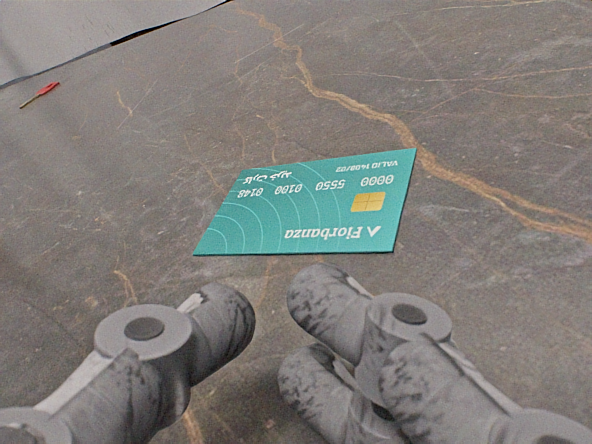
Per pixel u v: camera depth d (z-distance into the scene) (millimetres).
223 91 314
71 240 245
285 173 207
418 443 72
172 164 263
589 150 149
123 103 384
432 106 202
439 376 73
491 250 136
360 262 153
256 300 159
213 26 448
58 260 235
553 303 117
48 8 574
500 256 133
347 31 303
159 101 351
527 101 179
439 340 81
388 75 238
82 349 177
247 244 181
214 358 99
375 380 86
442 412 69
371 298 92
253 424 126
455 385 71
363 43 279
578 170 145
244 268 174
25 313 211
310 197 187
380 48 265
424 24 265
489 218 145
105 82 457
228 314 103
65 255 236
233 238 188
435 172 170
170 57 429
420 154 181
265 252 174
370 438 90
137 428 77
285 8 396
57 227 263
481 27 236
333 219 172
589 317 111
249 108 277
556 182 145
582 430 63
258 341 146
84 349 177
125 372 80
